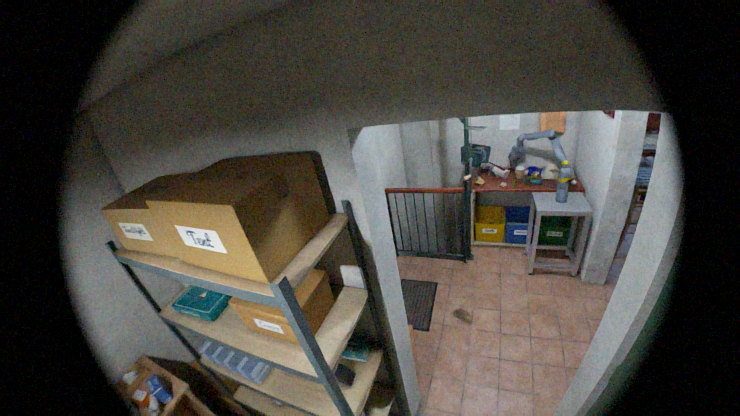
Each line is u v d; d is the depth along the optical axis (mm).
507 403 1773
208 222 663
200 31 685
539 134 2531
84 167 1313
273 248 709
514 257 3019
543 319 2282
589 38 489
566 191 2342
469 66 607
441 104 674
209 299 1185
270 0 591
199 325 1121
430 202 3809
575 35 497
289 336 955
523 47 547
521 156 2915
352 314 1046
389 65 668
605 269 2340
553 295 2471
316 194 869
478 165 2450
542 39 526
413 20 597
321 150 871
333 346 937
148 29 499
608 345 939
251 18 714
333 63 714
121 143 1291
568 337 2079
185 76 911
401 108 714
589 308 2251
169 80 948
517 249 3119
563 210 2306
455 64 615
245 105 885
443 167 3480
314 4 649
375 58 671
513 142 3024
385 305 1164
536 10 502
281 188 726
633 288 804
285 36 718
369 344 1358
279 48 742
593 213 2312
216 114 950
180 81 931
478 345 2218
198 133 1034
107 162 1441
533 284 2639
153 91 1008
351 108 763
